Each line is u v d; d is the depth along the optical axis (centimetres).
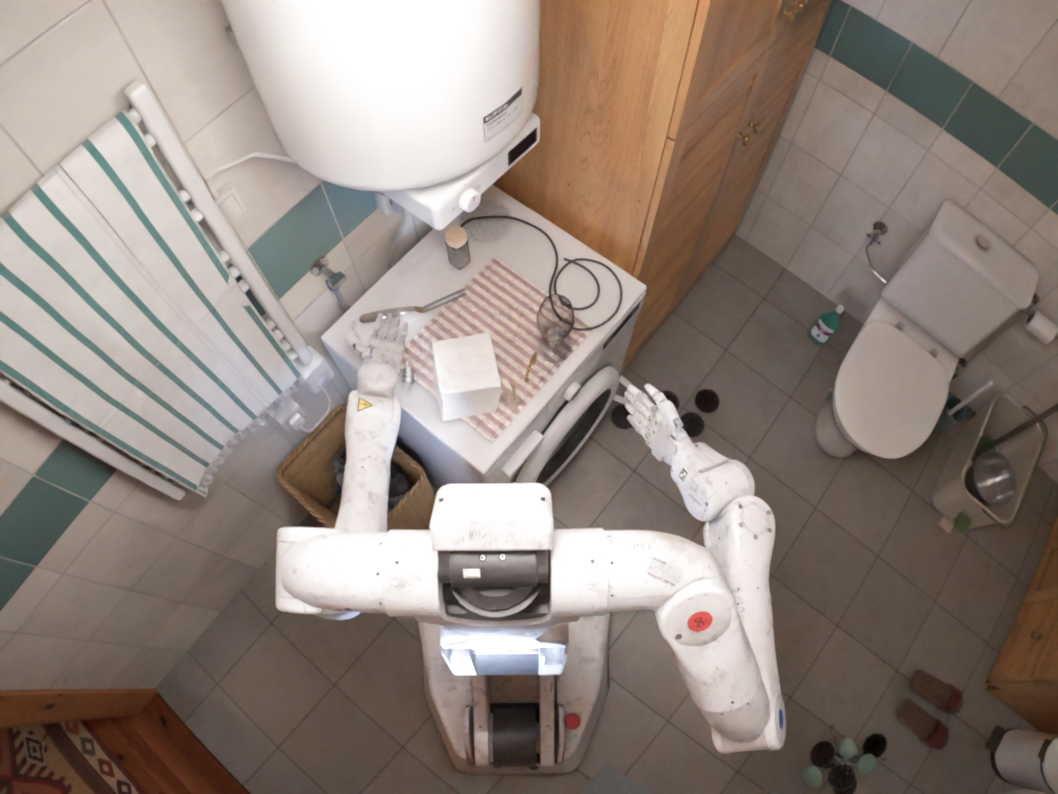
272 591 209.9
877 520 218.0
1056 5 114.4
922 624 202.8
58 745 184.1
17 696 126.9
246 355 124.8
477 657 107.1
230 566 193.4
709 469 104.8
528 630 82.5
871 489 222.4
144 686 187.7
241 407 133.0
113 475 122.9
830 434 217.6
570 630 170.4
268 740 190.5
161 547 153.8
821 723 191.6
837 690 195.7
